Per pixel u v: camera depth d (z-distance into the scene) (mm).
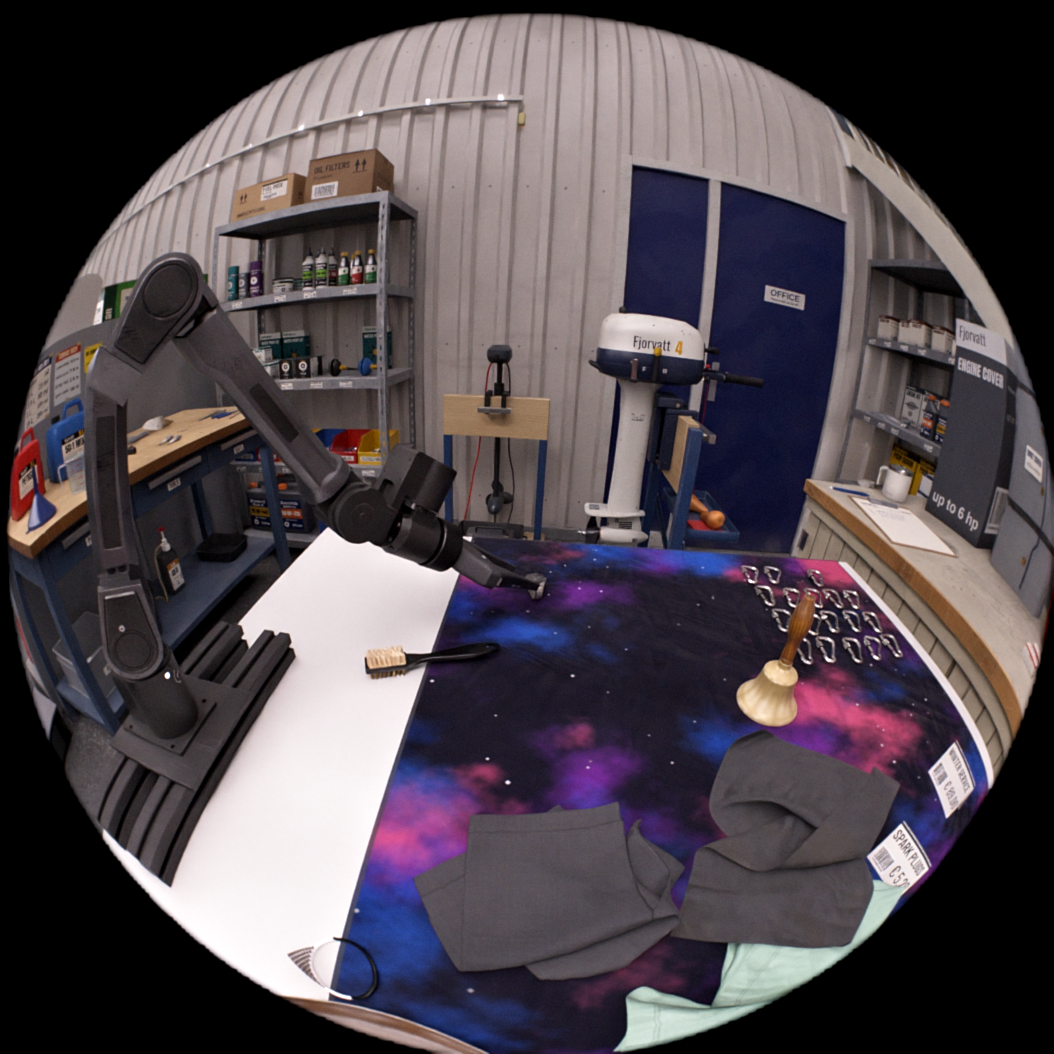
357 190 1671
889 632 641
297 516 2432
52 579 771
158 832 249
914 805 334
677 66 1529
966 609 605
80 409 1088
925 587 711
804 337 2239
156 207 1881
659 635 639
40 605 1042
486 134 1875
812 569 837
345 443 2400
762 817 368
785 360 2312
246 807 343
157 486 1271
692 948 254
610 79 1652
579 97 1736
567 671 566
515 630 637
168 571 1641
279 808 352
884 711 481
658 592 743
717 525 1582
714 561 849
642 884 301
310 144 1831
